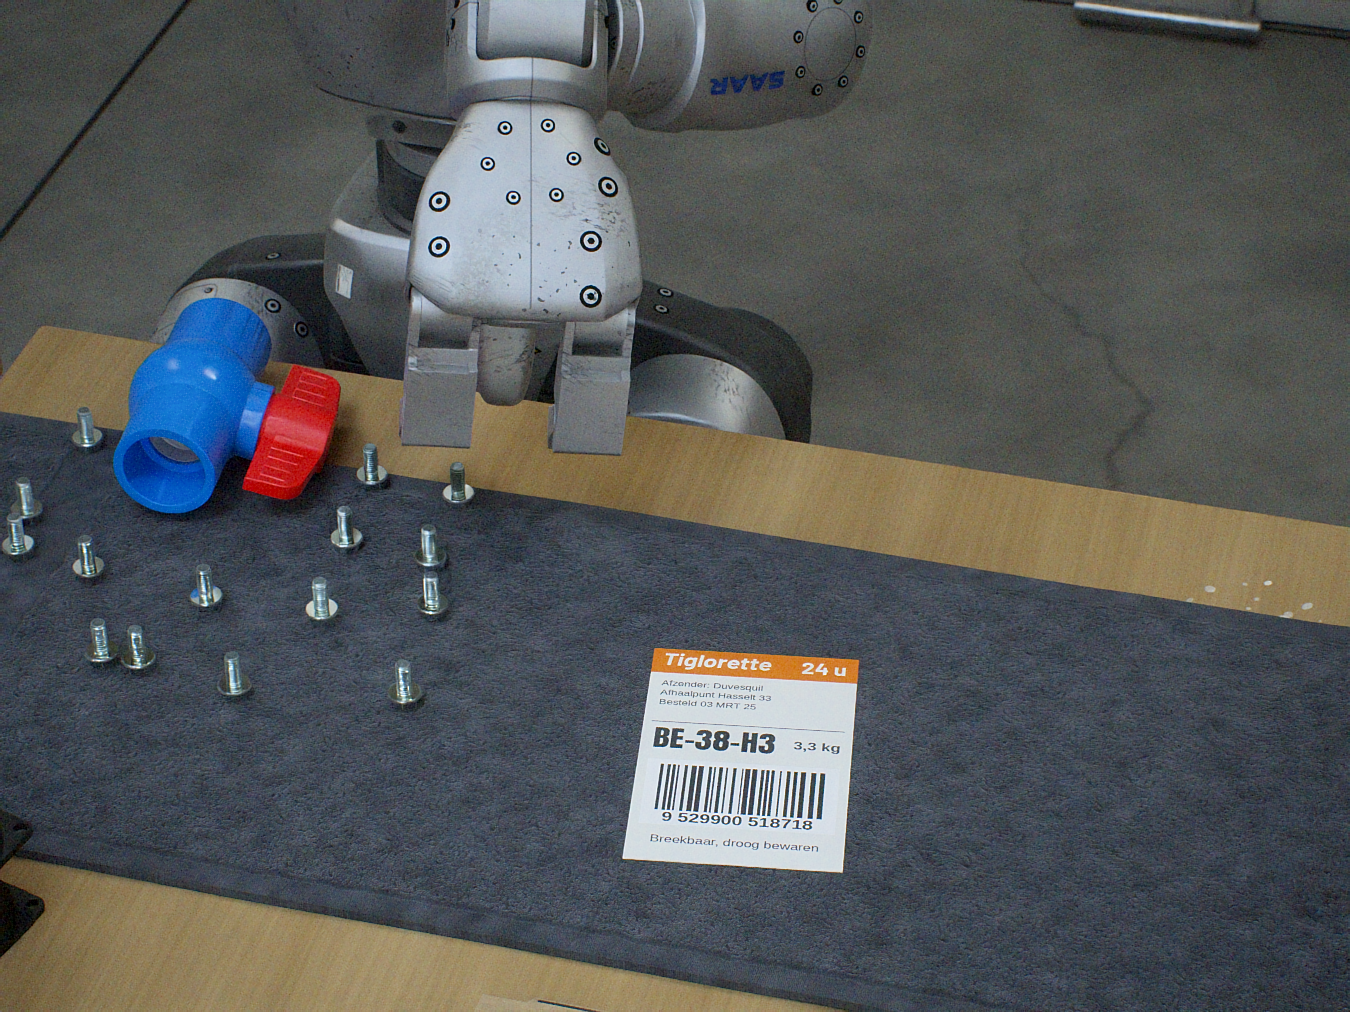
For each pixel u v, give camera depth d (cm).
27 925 112.7
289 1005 110.0
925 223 297.5
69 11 328.8
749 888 113.8
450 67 125.0
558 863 114.8
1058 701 121.6
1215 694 121.8
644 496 132.2
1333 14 323.6
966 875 114.3
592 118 124.6
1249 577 128.1
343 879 114.2
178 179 303.6
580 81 123.6
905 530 130.5
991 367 279.5
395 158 153.3
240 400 130.4
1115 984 110.1
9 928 112.1
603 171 123.1
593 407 124.2
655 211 299.1
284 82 317.6
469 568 127.9
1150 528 130.5
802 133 310.0
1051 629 124.9
